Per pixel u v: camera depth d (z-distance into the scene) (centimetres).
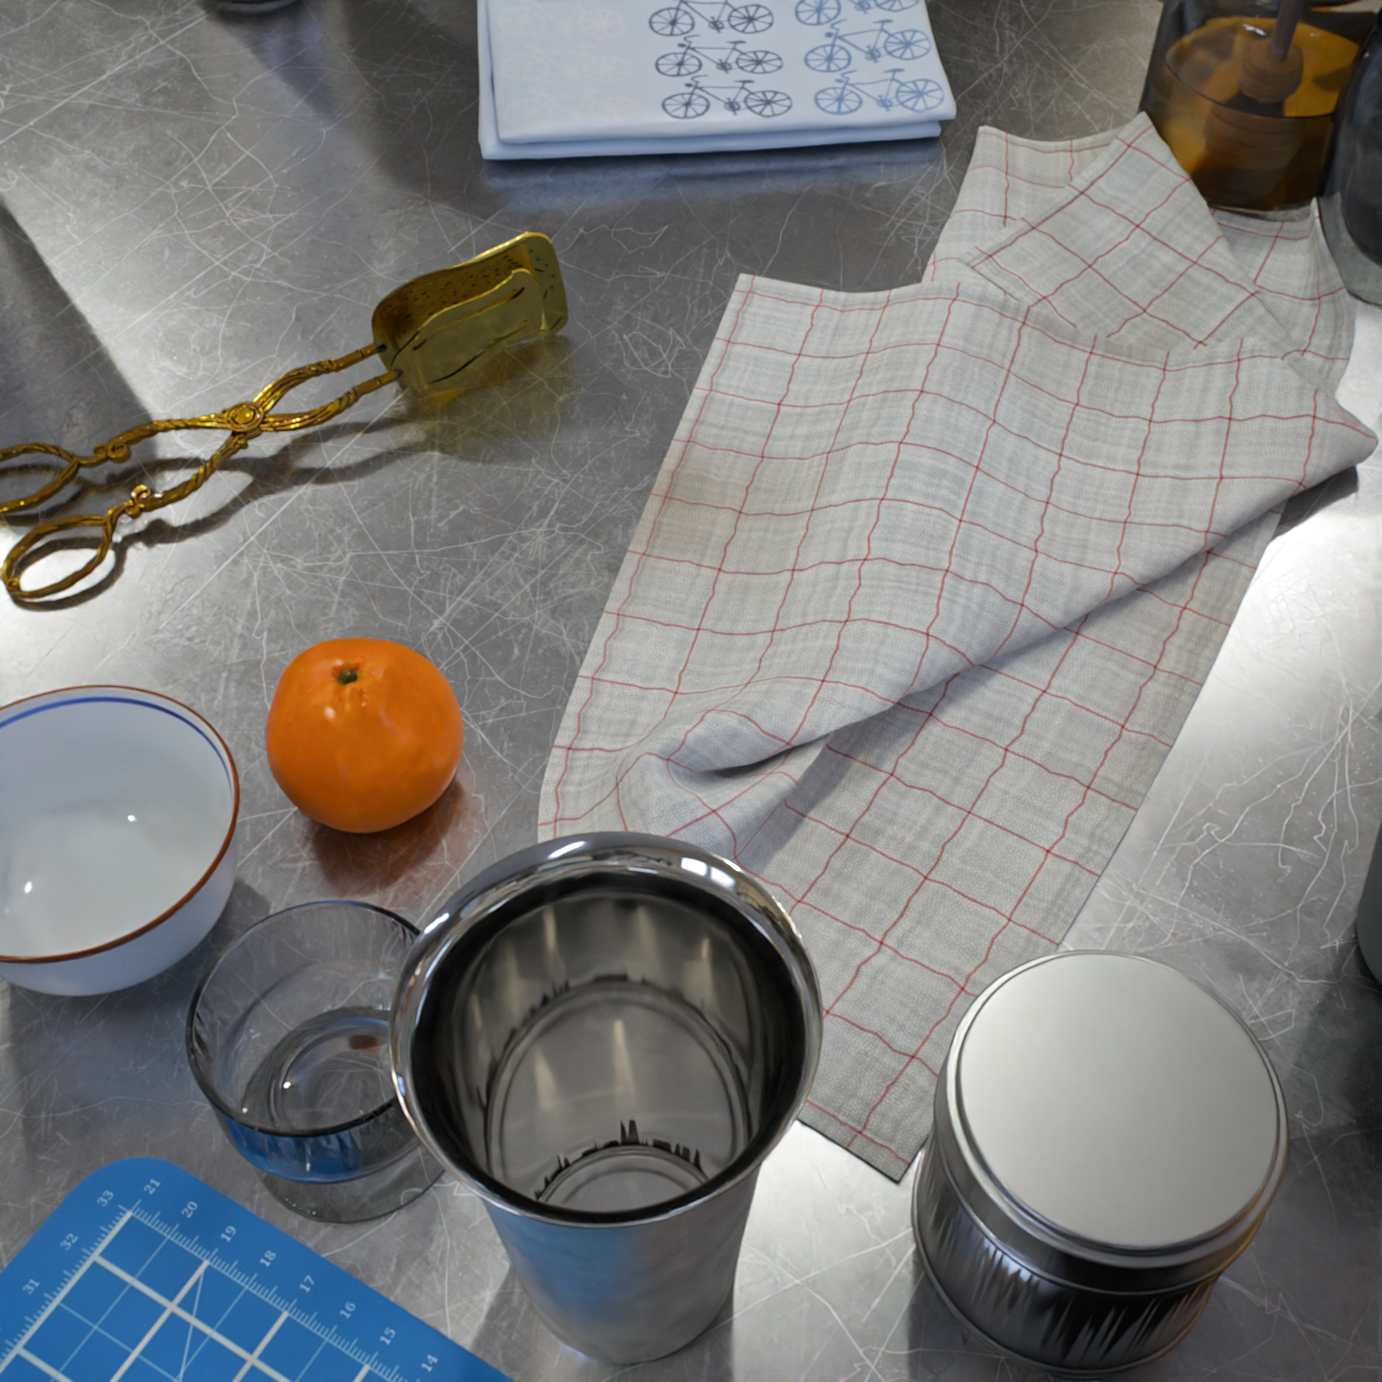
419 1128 35.4
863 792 56.2
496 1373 46.1
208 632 59.9
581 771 56.6
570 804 55.8
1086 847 55.1
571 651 59.5
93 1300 47.2
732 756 54.5
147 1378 46.1
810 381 66.5
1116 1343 44.5
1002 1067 42.3
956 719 57.9
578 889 39.7
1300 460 62.5
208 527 62.5
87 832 54.1
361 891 54.3
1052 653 59.4
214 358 67.3
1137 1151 41.2
